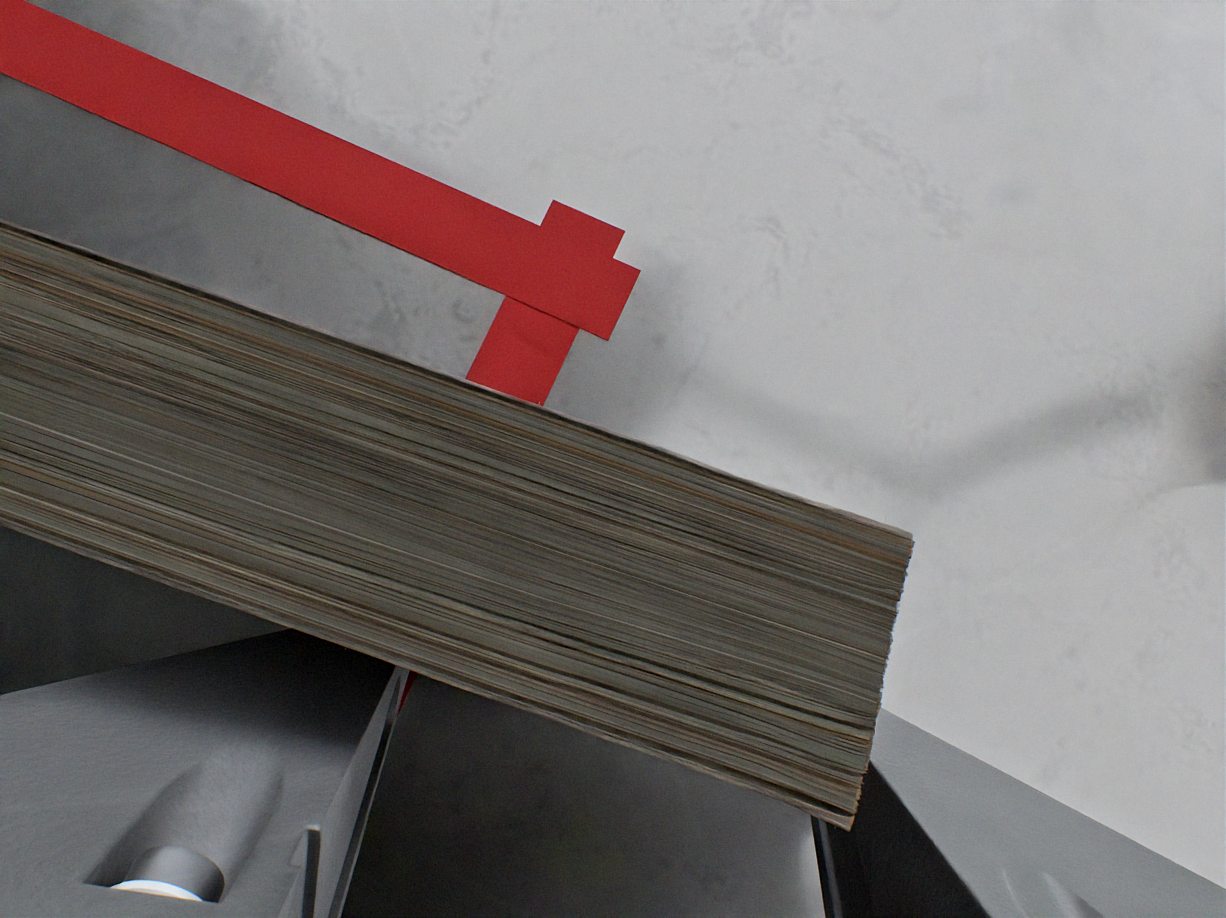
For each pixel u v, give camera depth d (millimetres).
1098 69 197
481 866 167
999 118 194
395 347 181
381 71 190
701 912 168
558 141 189
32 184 183
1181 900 76
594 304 184
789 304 186
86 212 183
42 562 172
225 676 81
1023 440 184
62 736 65
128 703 72
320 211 184
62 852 53
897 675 176
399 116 188
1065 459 184
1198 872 173
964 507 181
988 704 176
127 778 62
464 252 184
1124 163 194
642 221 187
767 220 189
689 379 183
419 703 171
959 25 197
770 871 169
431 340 182
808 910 169
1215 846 173
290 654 89
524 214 186
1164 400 186
